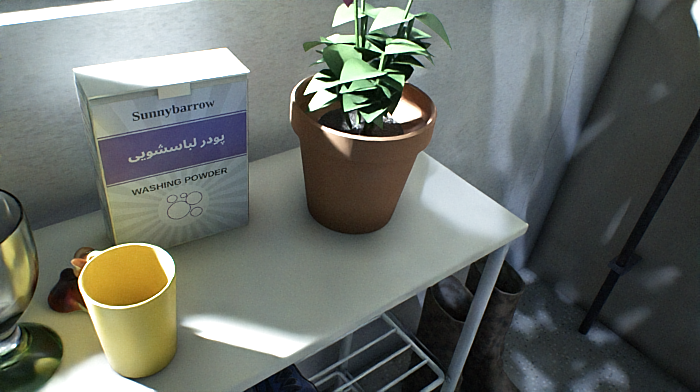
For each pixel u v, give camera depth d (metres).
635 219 1.434
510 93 1.144
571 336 1.566
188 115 0.538
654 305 1.467
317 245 0.648
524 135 1.284
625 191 1.432
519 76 1.130
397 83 0.550
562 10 1.096
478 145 1.178
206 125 0.555
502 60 1.060
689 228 1.332
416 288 0.613
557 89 1.262
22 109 0.566
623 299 1.535
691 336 1.412
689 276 1.368
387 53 0.543
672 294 1.418
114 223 0.563
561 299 1.678
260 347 0.527
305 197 0.718
